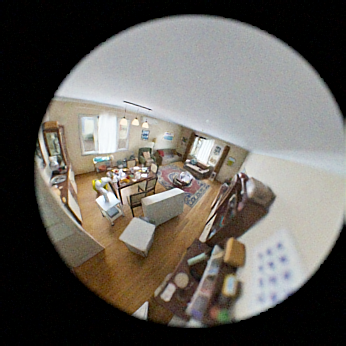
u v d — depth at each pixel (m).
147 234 1.086
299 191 0.497
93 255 0.752
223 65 0.195
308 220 0.304
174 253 1.505
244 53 0.118
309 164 0.468
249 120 0.622
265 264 0.384
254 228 0.854
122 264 0.922
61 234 0.338
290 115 0.264
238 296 0.312
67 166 1.240
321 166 0.335
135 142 3.703
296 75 0.093
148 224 1.239
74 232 0.488
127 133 3.144
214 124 1.505
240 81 0.247
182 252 1.576
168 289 0.571
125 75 0.346
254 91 0.266
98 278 0.515
